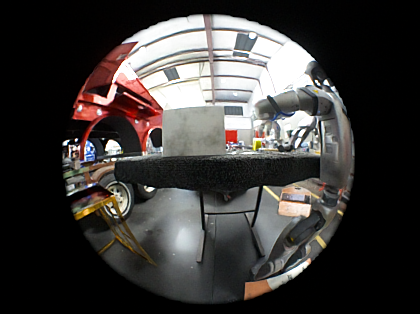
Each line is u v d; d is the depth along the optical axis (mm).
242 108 7444
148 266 336
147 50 1582
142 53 1632
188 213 1270
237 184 250
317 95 86
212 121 292
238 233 844
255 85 5051
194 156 288
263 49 1760
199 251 597
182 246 678
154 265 365
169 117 289
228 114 7618
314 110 115
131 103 967
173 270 375
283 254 173
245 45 1837
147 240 653
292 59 1097
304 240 118
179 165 255
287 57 1250
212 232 900
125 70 681
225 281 286
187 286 229
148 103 1591
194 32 1211
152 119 1902
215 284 262
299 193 991
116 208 284
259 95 4962
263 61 2726
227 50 2372
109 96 614
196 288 217
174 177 258
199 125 293
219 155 294
